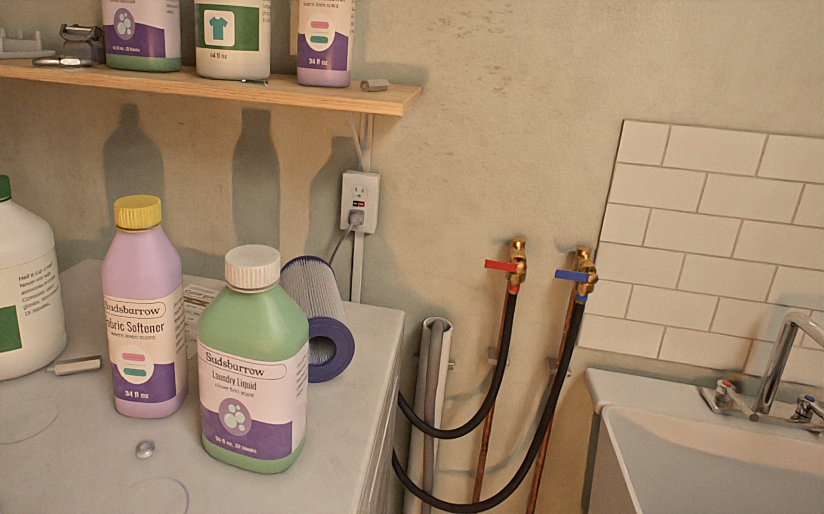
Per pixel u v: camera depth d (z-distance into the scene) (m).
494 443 1.078
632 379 0.935
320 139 0.964
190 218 1.067
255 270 0.502
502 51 0.859
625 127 0.849
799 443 0.817
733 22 0.783
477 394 1.052
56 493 0.516
